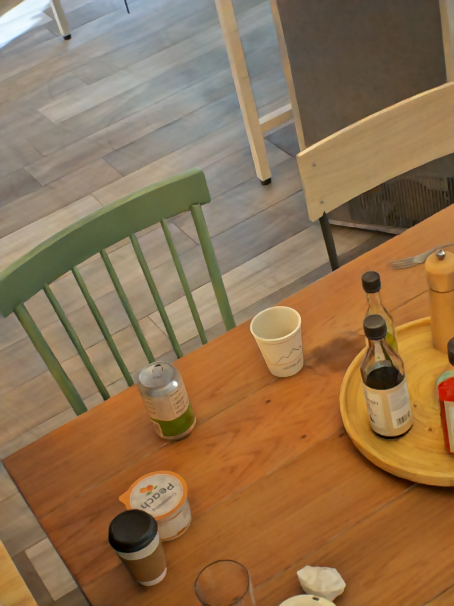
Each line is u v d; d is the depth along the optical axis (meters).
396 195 3.039
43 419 2.860
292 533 1.478
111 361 2.980
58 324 3.158
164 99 4.064
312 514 1.495
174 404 1.605
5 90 4.420
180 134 3.840
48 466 1.678
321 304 1.829
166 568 1.473
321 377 1.696
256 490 1.550
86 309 3.183
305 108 2.966
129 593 1.461
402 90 2.764
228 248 3.259
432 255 1.561
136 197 1.911
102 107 4.124
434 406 1.562
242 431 1.645
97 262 3.353
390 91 2.785
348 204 3.120
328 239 2.195
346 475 1.535
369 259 1.893
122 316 3.121
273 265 3.148
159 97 4.085
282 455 1.590
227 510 1.533
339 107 2.904
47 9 4.970
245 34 4.331
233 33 3.140
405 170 2.214
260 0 4.544
